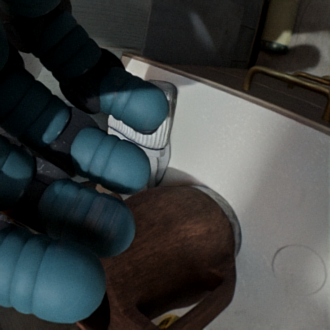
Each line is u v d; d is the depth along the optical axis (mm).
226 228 222
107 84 68
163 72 331
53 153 64
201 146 287
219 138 265
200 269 192
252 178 232
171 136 327
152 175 334
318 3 660
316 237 173
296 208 192
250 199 234
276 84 430
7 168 50
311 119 186
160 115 65
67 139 66
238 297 237
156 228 209
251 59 864
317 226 173
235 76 435
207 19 670
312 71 711
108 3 520
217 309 156
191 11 631
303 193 187
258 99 227
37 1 58
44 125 63
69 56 67
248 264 231
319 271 166
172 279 186
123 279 173
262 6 785
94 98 69
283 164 204
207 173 281
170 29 620
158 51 629
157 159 324
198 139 290
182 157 312
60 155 64
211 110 273
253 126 230
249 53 848
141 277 177
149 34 595
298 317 174
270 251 211
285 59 791
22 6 59
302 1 707
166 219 217
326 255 163
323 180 172
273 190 213
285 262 196
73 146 65
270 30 749
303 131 188
